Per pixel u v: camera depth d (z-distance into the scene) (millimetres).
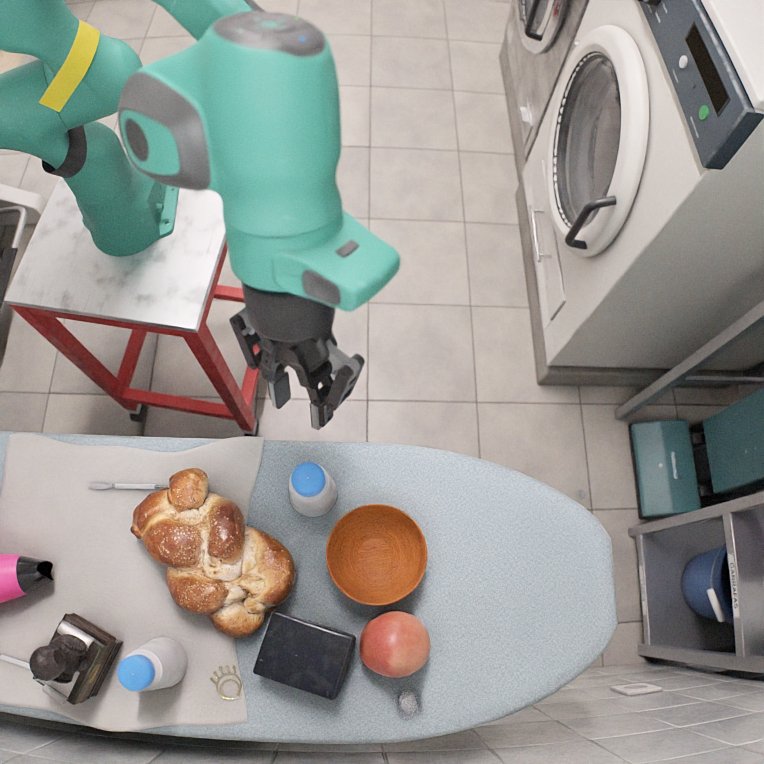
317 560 711
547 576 715
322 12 2368
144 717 630
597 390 1784
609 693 1099
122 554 699
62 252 1015
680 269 1144
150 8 2358
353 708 650
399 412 1729
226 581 648
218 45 309
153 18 2330
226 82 318
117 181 875
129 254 1014
